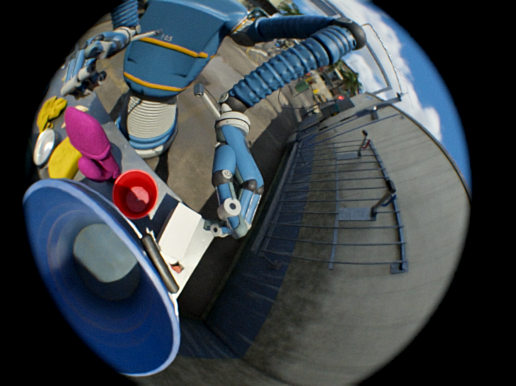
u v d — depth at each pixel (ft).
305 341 1.244
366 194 2.661
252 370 0.940
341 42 0.426
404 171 1.938
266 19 0.728
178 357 0.755
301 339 1.323
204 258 3.645
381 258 1.487
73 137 0.237
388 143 2.813
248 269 3.653
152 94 1.590
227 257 4.147
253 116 6.857
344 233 2.512
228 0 0.486
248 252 4.224
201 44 1.065
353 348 0.570
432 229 0.727
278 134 8.193
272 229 3.125
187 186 3.830
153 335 0.298
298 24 0.566
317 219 3.373
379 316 0.740
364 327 0.788
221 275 3.829
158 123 2.402
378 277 1.297
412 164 1.755
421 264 0.652
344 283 1.737
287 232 3.796
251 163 0.836
